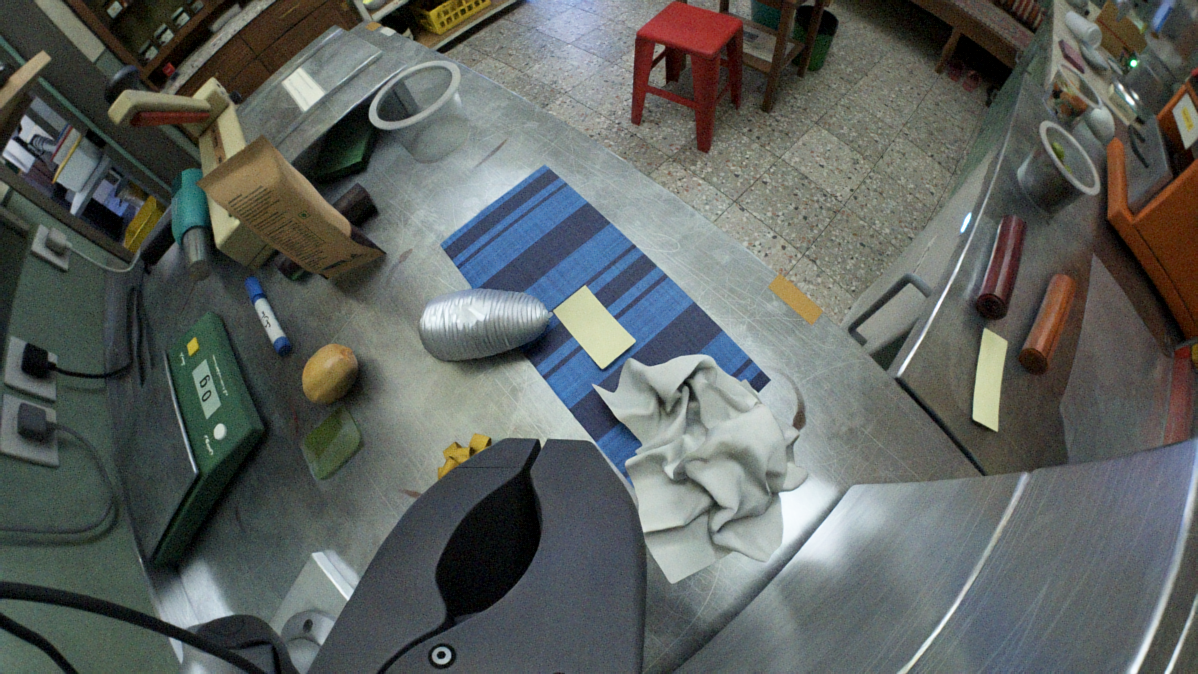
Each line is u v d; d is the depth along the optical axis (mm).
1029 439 229
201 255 380
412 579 78
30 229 271
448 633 66
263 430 325
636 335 312
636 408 266
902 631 97
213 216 355
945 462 243
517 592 76
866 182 1327
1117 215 238
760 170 1399
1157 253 195
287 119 400
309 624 247
